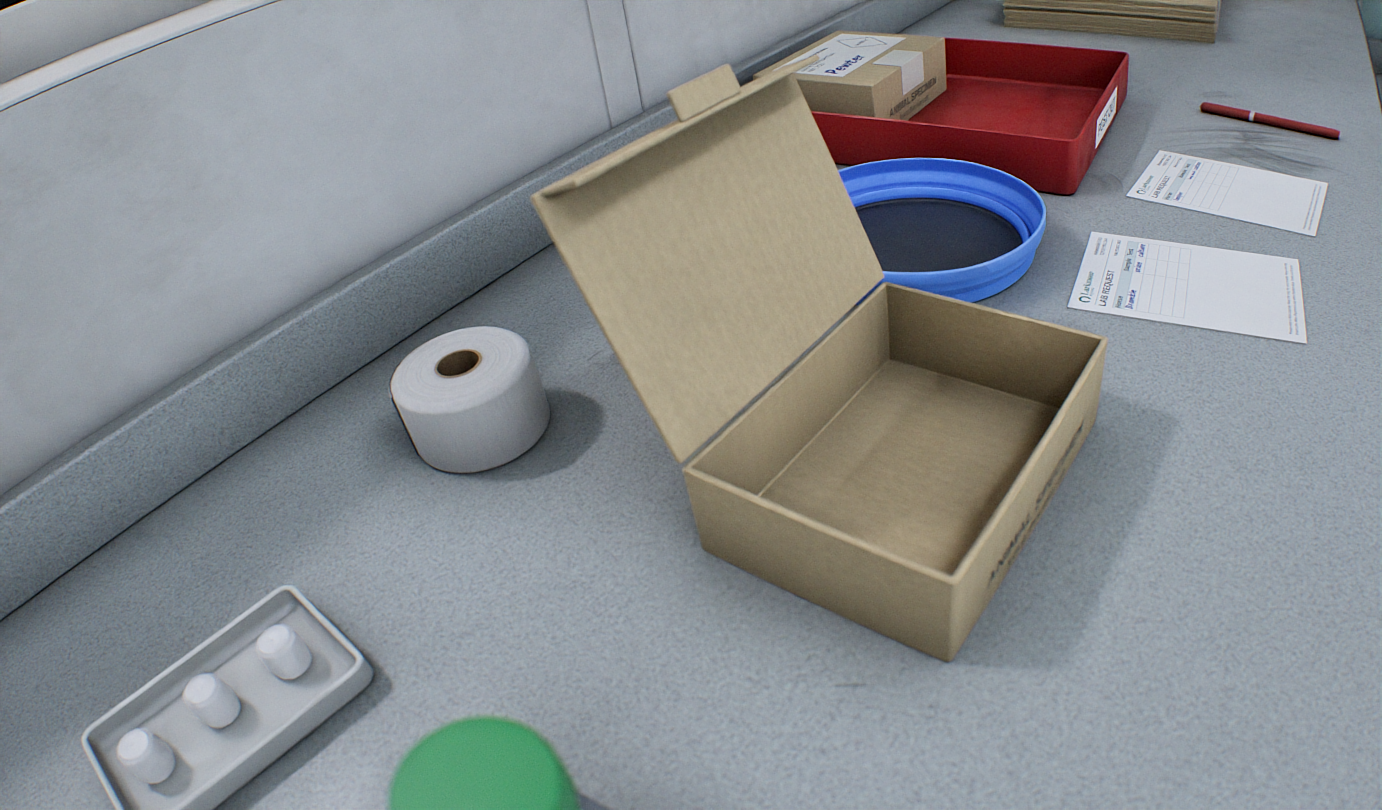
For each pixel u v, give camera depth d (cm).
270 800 26.8
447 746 16.2
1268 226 56.1
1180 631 29.9
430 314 58.2
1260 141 69.2
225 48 43.7
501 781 15.4
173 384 44.0
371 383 52.5
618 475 42.8
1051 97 82.5
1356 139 67.5
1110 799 24.3
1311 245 53.2
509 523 40.4
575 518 40.3
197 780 27.0
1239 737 25.2
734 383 37.3
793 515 31.8
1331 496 34.1
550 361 52.6
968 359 44.7
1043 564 34.2
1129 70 89.0
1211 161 66.4
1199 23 95.6
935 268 56.1
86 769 27.1
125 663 32.7
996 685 29.4
